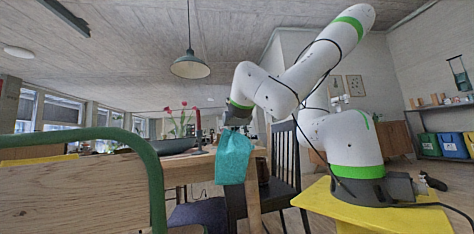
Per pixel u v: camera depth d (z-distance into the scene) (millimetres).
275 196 773
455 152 2347
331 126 424
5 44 2711
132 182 229
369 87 3144
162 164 526
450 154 2397
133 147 226
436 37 2706
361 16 456
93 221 210
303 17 2836
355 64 3189
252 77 415
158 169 233
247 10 2545
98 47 3063
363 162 368
